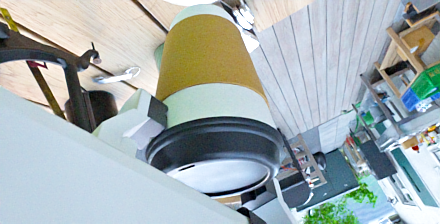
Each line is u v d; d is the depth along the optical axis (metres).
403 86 4.127
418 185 5.737
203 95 0.126
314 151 8.175
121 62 0.535
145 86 0.635
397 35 2.669
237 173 0.136
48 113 0.073
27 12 0.378
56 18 0.402
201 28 0.157
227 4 0.506
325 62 2.862
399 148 5.699
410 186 6.346
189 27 0.160
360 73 3.576
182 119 0.121
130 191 0.076
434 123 3.202
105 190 0.071
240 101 0.127
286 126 4.504
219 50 0.146
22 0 0.361
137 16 0.453
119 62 0.533
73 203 0.063
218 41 0.151
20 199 0.056
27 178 0.059
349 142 8.093
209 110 0.120
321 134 6.256
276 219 0.153
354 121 6.361
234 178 0.141
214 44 0.148
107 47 0.488
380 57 3.340
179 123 0.120
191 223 0.085
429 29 2.796
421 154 4.762
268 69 2.525
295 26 2.080
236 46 0.155
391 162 6.541
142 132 0.121
